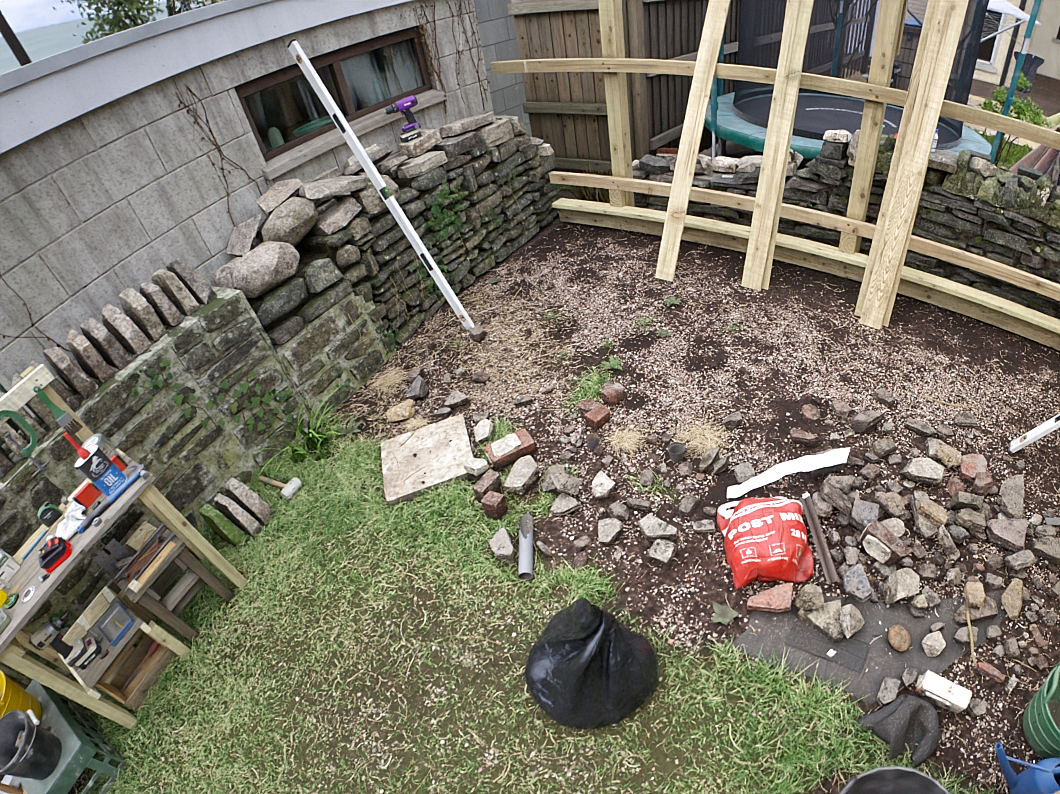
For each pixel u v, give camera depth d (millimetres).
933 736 1721
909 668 1891
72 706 1672
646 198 3678
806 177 3059
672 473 2388
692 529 2235
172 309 1777
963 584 2110
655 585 2099
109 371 1649
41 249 1385
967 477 2359
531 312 3094
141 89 1408
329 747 1756
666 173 3469
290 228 2085
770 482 2364
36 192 1274
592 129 3735
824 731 1778
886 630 1998
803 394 2672
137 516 1921
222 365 2015
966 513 2202
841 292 3216
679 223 3043
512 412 2612
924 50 1981
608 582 2109
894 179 2473
